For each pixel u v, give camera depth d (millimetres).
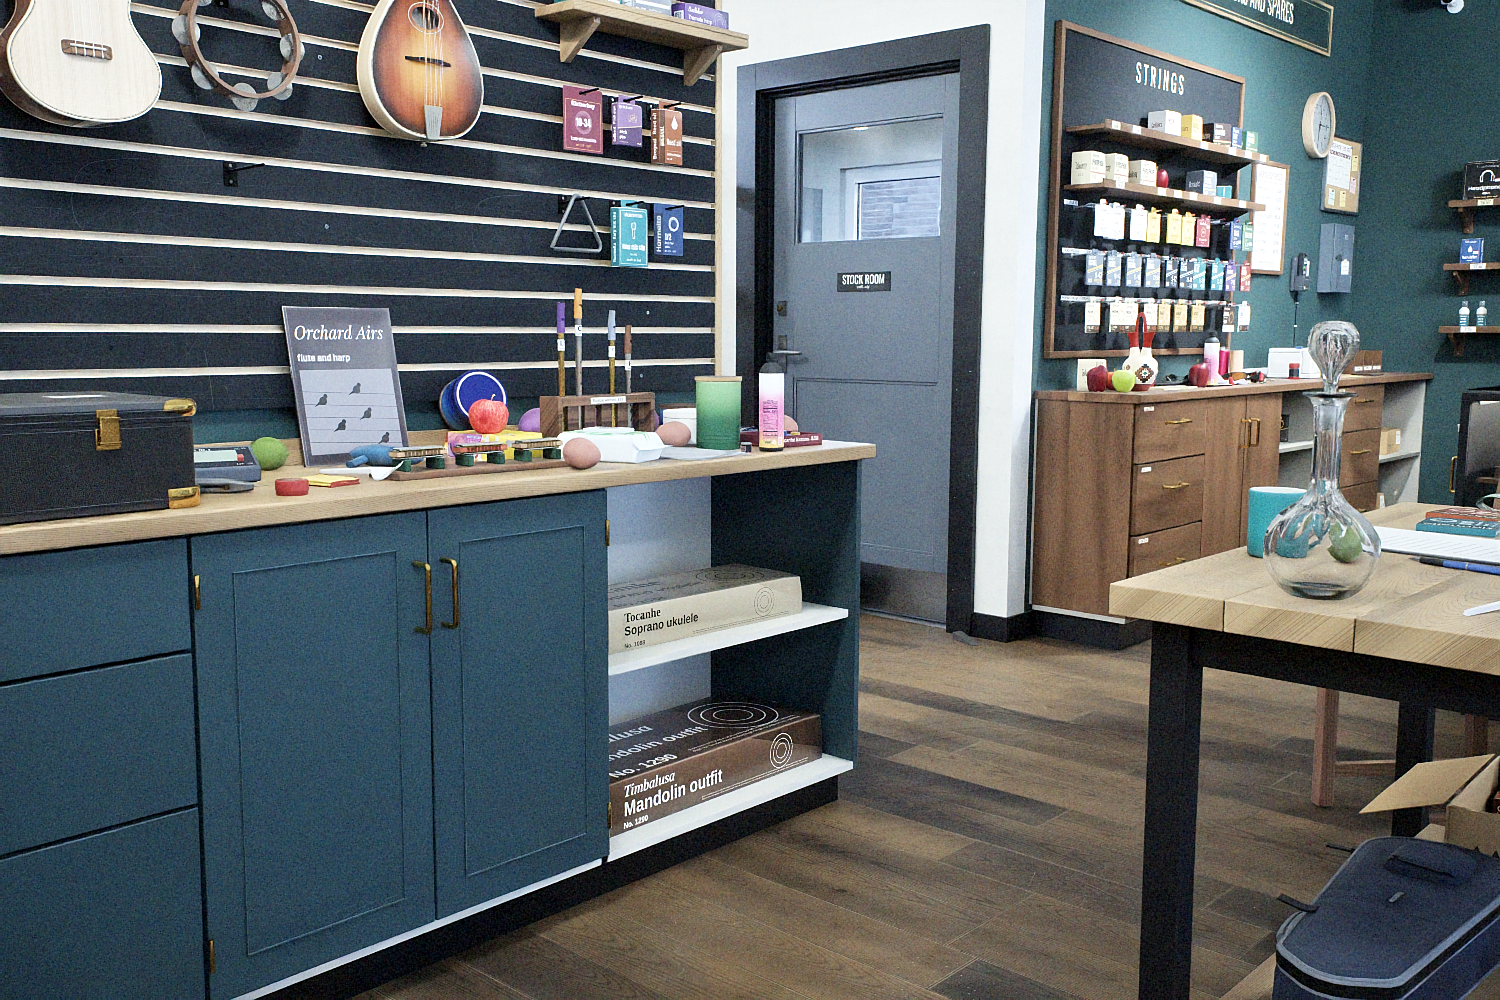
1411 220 6944
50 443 1832
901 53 4961
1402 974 1726
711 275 3390
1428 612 1586
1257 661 1682
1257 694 4236
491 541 2350
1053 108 4812
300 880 2137
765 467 2842
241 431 2538
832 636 3223
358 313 2664
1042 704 4104
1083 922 2608
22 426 1804
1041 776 3448
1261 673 1680
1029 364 4864
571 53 2965
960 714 3992
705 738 3023
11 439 1795
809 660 3279
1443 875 1998
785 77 5336
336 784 2168
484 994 2318
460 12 2786
